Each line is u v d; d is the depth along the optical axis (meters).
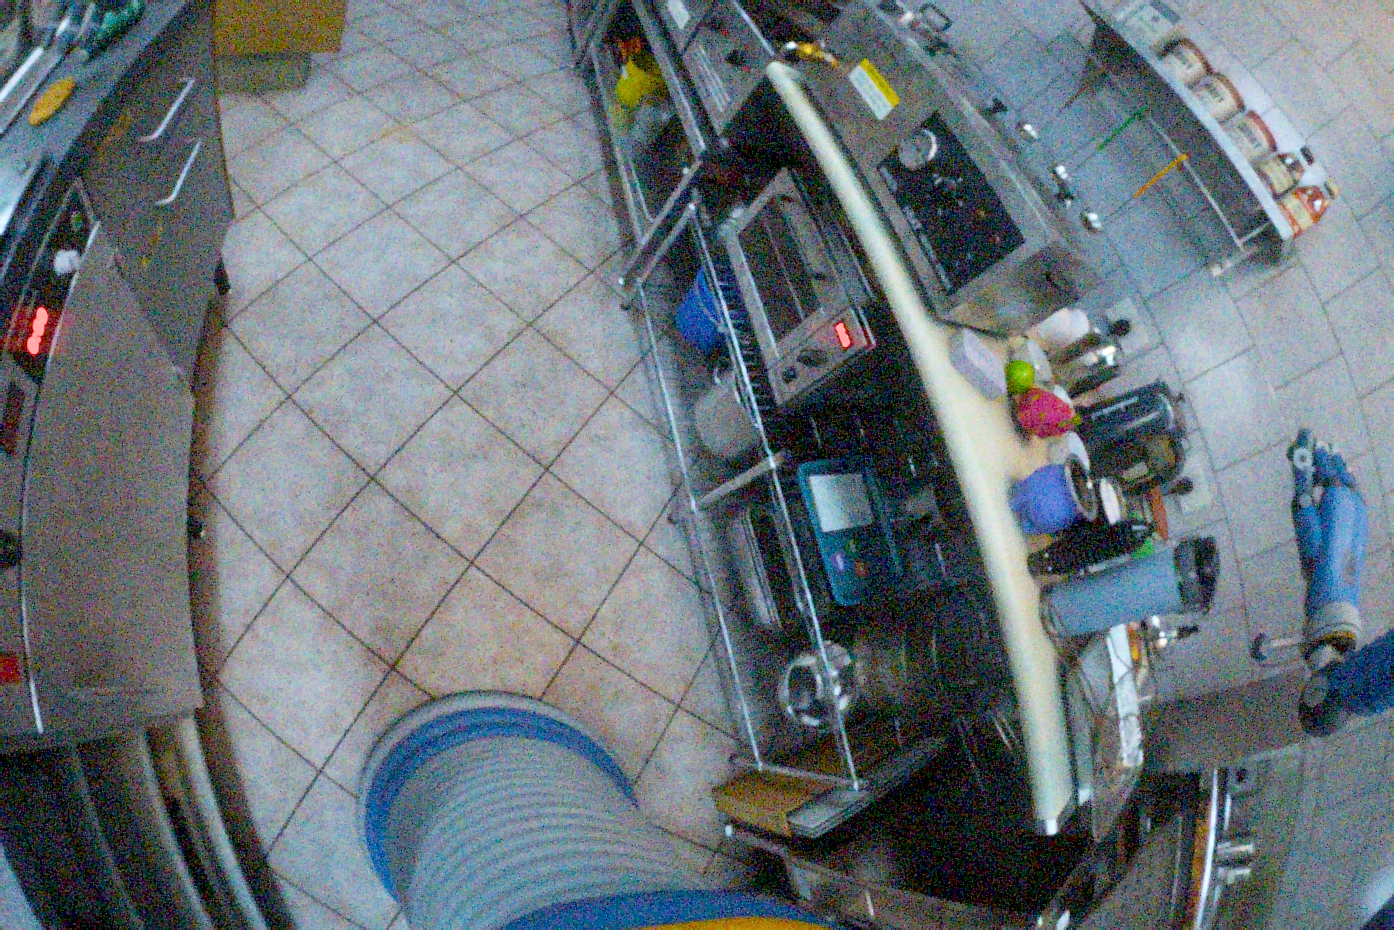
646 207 1.495
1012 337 0.864
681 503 1.433
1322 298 0.478
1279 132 0.463
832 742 1.283
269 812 0.644
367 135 1.355
